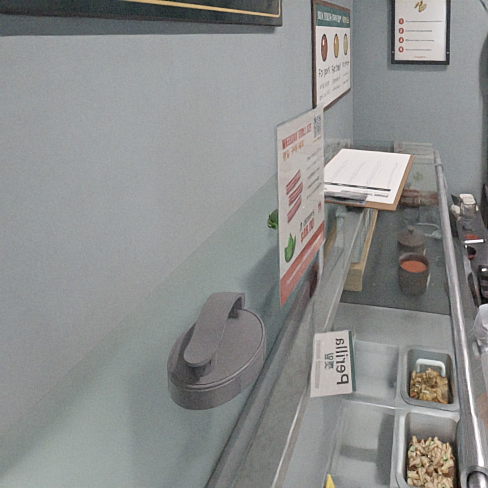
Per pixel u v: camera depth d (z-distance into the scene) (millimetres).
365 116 2120
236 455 763
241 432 784
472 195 2062
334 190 776
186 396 329
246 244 836
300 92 1194
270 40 950
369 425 963
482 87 1997
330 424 858
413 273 1255
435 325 1147
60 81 399
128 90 491
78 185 422
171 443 591
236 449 763
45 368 388
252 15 801
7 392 353
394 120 2094
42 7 358
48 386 392
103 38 451
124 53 484
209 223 687
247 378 350
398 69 2063
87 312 436
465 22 1979
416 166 2098
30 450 375
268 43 938
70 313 415
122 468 493
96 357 450
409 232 1472
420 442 871
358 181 823
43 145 382
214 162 700
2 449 349
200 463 672
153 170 540
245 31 814
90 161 436
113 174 470
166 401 577
